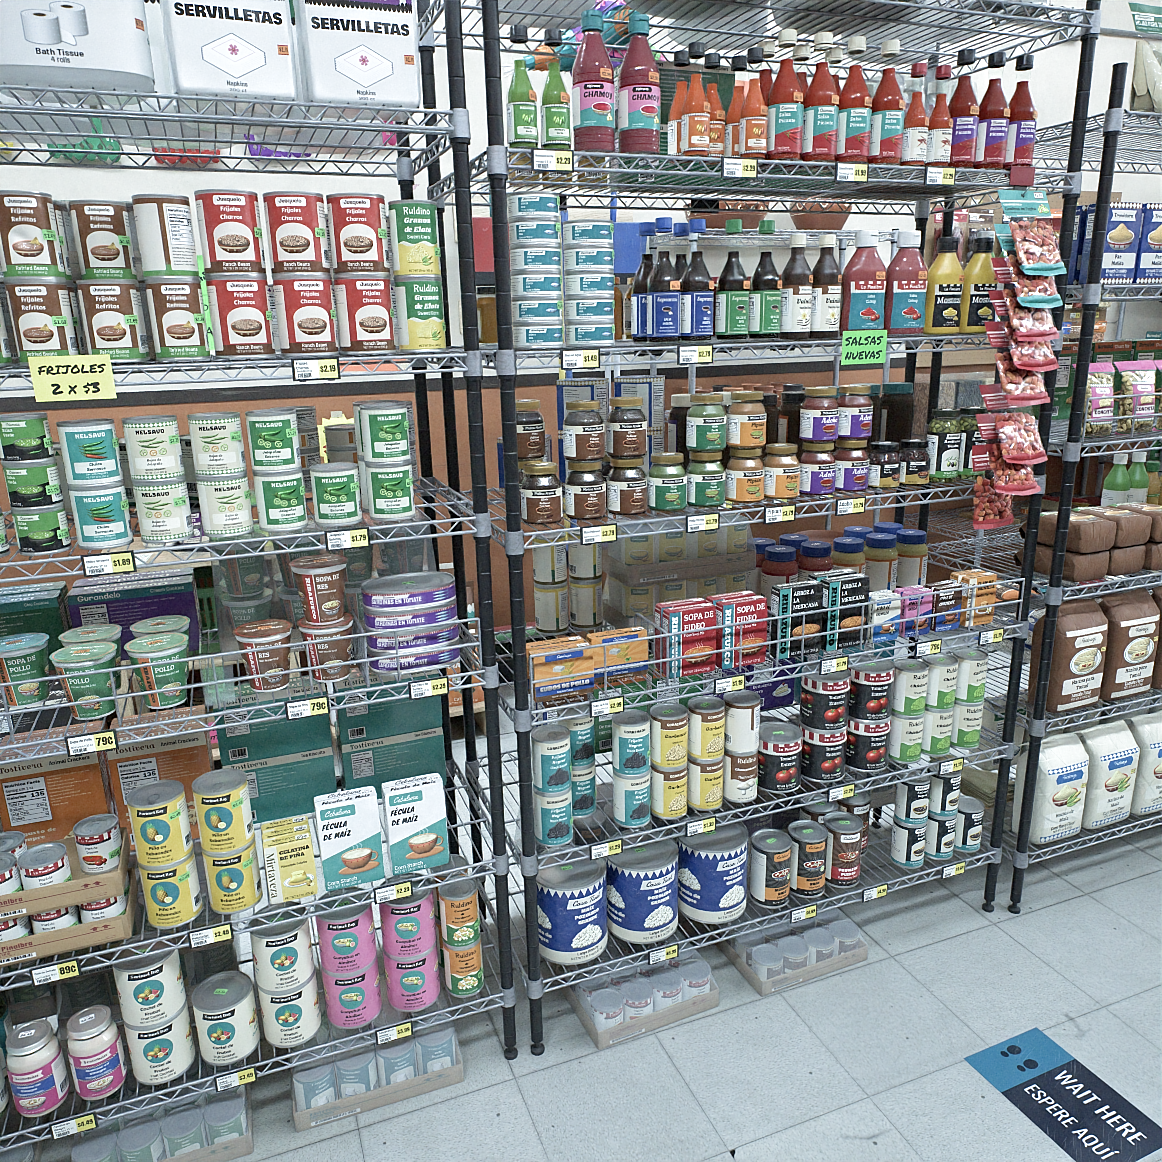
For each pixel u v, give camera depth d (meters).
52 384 1.254
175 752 1.743
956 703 2.095
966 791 2.474
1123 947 2.127
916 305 1.748
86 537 1.339
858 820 2.084
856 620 1.906
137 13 1.216
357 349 1.411
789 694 2.369
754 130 1.540
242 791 1.533
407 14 1.321
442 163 3.201
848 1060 1.824
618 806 1.818
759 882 2.005
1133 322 4.569
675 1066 1.821
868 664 1.999
